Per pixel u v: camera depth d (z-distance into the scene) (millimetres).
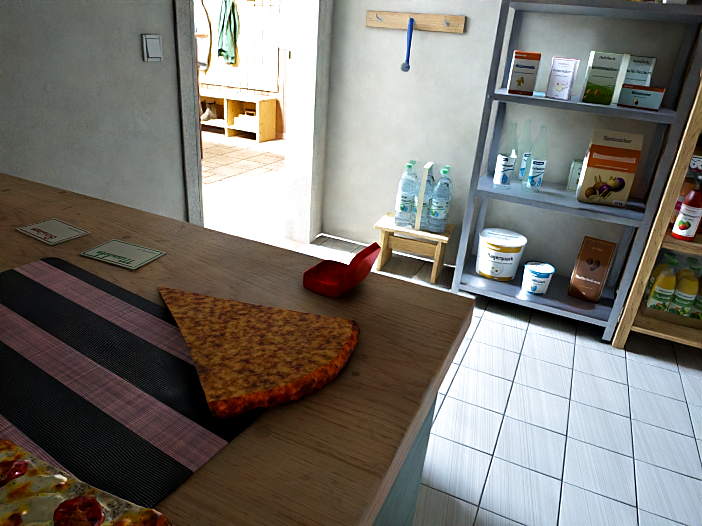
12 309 452
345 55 2549
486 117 1980
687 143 1694
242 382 357
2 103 1171
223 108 5821
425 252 2562
